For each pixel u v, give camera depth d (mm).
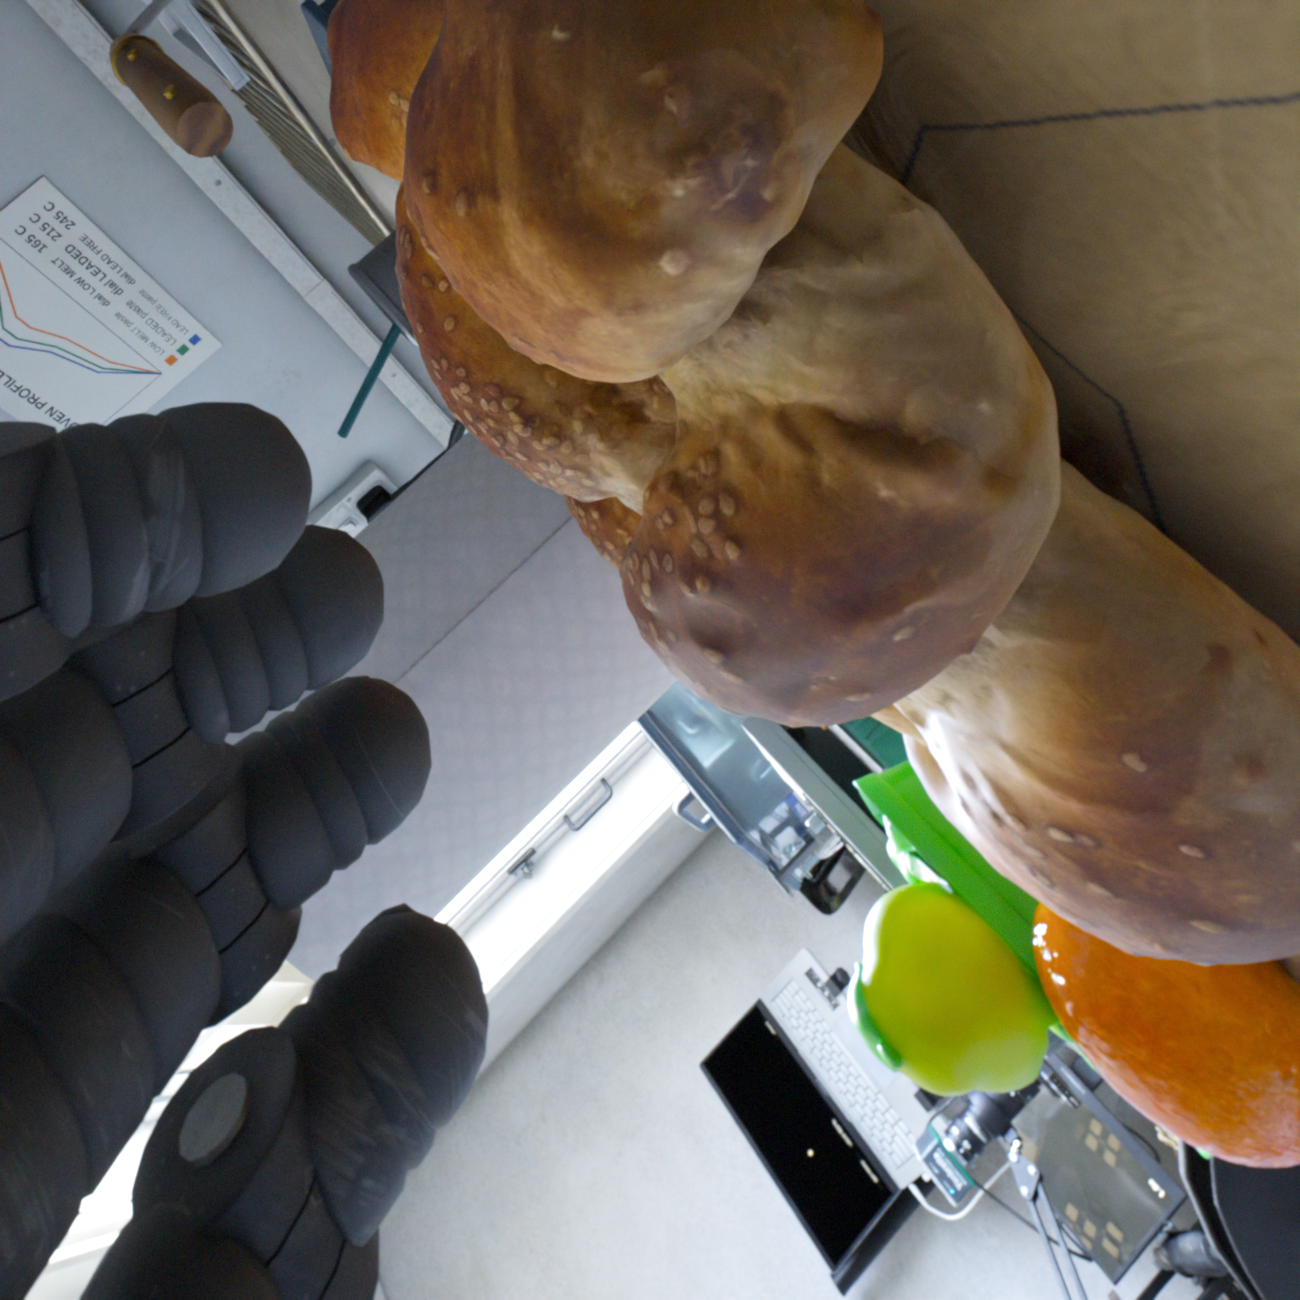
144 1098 59
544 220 85
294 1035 71
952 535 96
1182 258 97
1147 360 113
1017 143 103
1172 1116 244
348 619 69
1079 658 114
